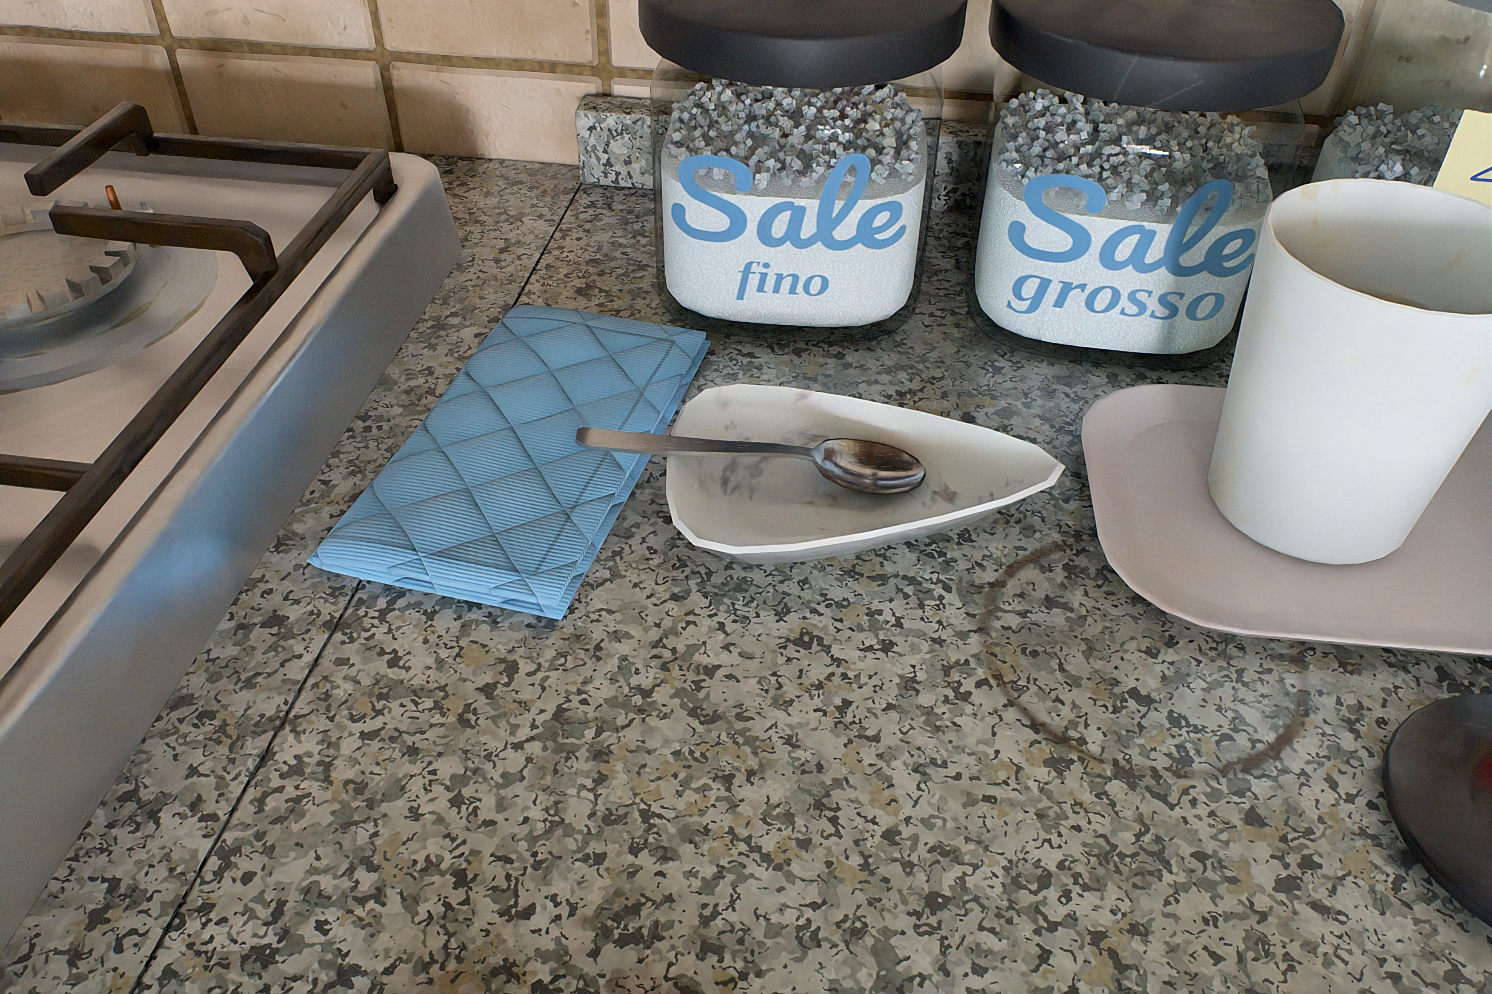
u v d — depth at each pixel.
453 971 0.261
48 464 0.316
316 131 0.575
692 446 0.374
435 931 0.268
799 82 0.379
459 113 0.559
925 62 0.390
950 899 0.276
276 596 0.347
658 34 0.395
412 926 0.269
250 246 0.388
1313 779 0.303
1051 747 0.309
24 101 0.587
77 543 0.322
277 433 0.366
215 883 0.277
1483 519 0.375
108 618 0.294
